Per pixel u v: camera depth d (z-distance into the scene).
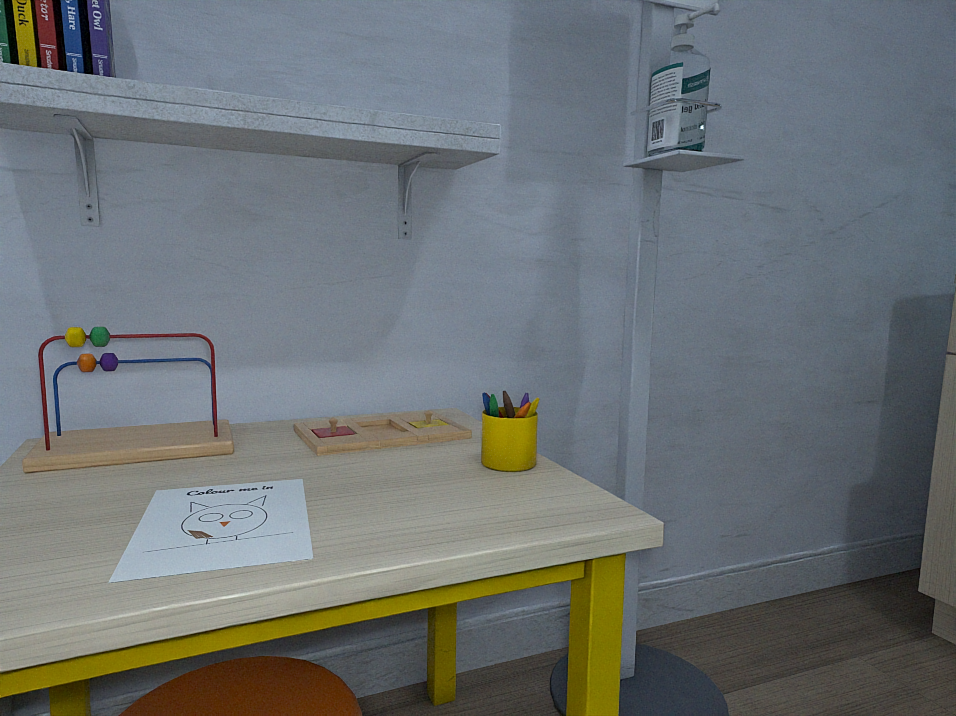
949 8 1.467
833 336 1.483
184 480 0.728
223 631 0.520
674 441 1.350
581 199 1.184
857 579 1.610
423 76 1.042
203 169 0.940
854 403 1.541
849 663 1.274
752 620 1.416
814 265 1.429
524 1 1.090
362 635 1.140
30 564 0.525
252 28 0.939
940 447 1.299
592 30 1.145
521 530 0.602
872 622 1.425
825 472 1.536
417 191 1.065
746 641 1.336
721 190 1.303
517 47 1.096
